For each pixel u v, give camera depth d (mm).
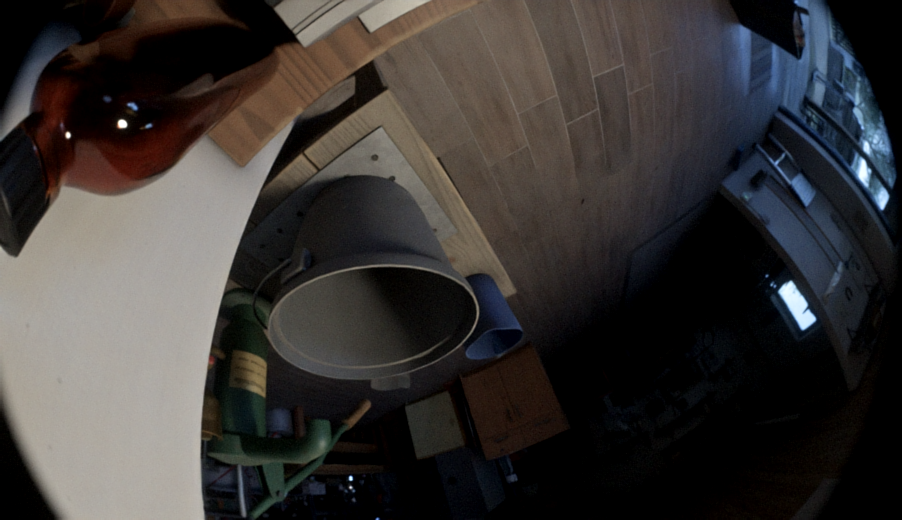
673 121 1145
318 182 346
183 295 119
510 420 2287
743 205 1490
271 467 313
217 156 189
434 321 383
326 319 375
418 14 165
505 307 519
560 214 1463
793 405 1012
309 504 2776
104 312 65
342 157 331
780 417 1068
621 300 2685
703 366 3103
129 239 92
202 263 142
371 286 453
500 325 476
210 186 171
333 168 338
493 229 1419
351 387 2429
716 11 593
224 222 175
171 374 90
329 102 801
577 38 787
